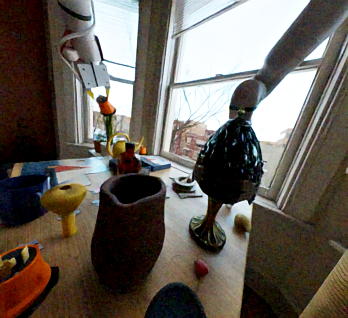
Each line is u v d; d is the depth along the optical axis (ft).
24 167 1.563
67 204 0.679
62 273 0.610
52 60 3.630
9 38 4.056
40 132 5.220
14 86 4.390
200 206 1.376
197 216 1.121
